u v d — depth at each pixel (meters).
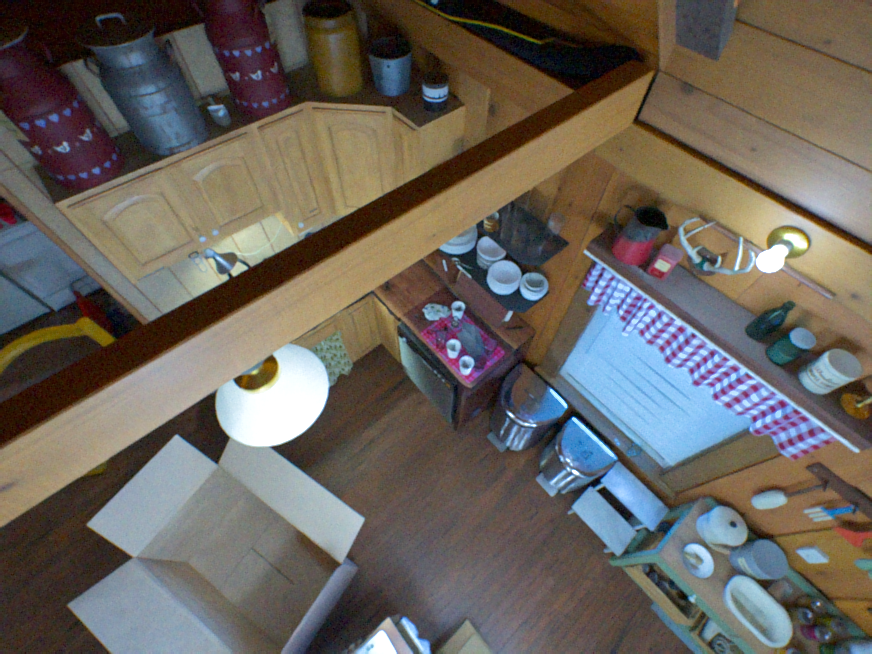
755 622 2.094
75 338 3.790
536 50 1.622
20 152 1.744
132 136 1.924
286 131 2.129
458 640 2.683
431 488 3.174
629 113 1.418
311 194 2.489
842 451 1.602
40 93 1.462
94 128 1.652
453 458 3.297
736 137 1.291
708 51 1.207
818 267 1.290
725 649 2.575
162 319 0.797
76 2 1.949
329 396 3.549
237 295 0.829
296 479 2.449
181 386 0.843
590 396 2.893
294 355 1.128
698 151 1.398
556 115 1.185
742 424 1.949
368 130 2.201
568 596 2.826
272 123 2.049
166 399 0.838
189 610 2.234
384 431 3.400
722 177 1.357
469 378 2.646
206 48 1.939
